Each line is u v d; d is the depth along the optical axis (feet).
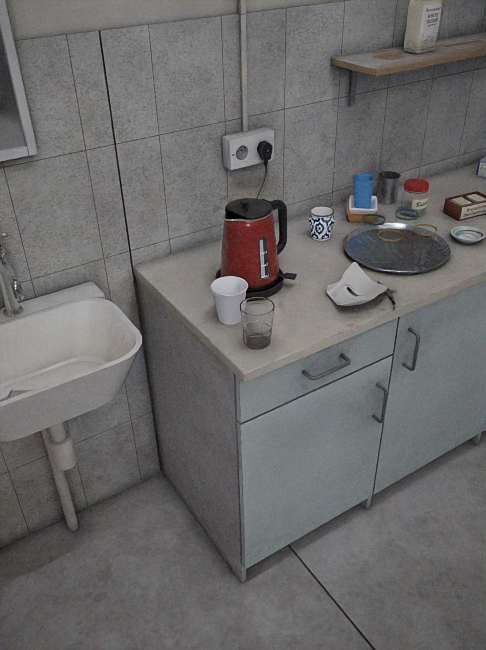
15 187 4.822
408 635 5.660
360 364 5.322
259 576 6.187
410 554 6.355
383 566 6.248
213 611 5.893
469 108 7.228
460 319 5.863
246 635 5.694
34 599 6.035
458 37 6.531
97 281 5.621
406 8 6.048
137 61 4.872
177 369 5.673
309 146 6.208
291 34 5.498
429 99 6.806
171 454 6.776
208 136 5.532
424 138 7.057
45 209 5.037
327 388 5.227
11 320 5.045
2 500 6.229
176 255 5.909
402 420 6.179
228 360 4.566
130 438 6.787
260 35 5.339
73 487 6.673
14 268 5.133
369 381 5.523
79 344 5.334
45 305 5.223
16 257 5.097
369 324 4.953
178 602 5.976
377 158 6.803
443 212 6.564
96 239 5.415
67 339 5.283
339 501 6.267
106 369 4.534
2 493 6.186
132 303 5.946
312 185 6.476
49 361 5.240
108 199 5.297
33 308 5.188
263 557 5.978
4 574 6.268
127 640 5.680
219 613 5.875
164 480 7.240
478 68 6.992
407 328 5.451
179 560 6.357
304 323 4.918
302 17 5.477
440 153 7.327
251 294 5.179
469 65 6.892
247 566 5.896
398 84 6.458
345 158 6.547
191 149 5.502
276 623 5.782
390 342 5.411
